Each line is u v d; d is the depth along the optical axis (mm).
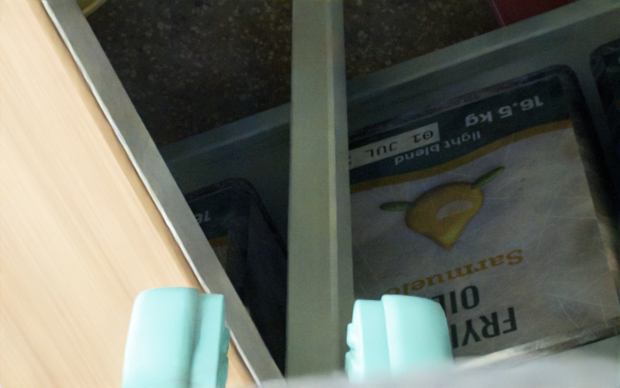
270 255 1342
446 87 1312
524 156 1211
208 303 198
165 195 557
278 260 1361
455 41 1412
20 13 505
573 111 1243
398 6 1393
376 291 1142
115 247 555
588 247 1093
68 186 541
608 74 1253
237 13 1396
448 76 1306
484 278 1108
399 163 1268
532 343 1034
